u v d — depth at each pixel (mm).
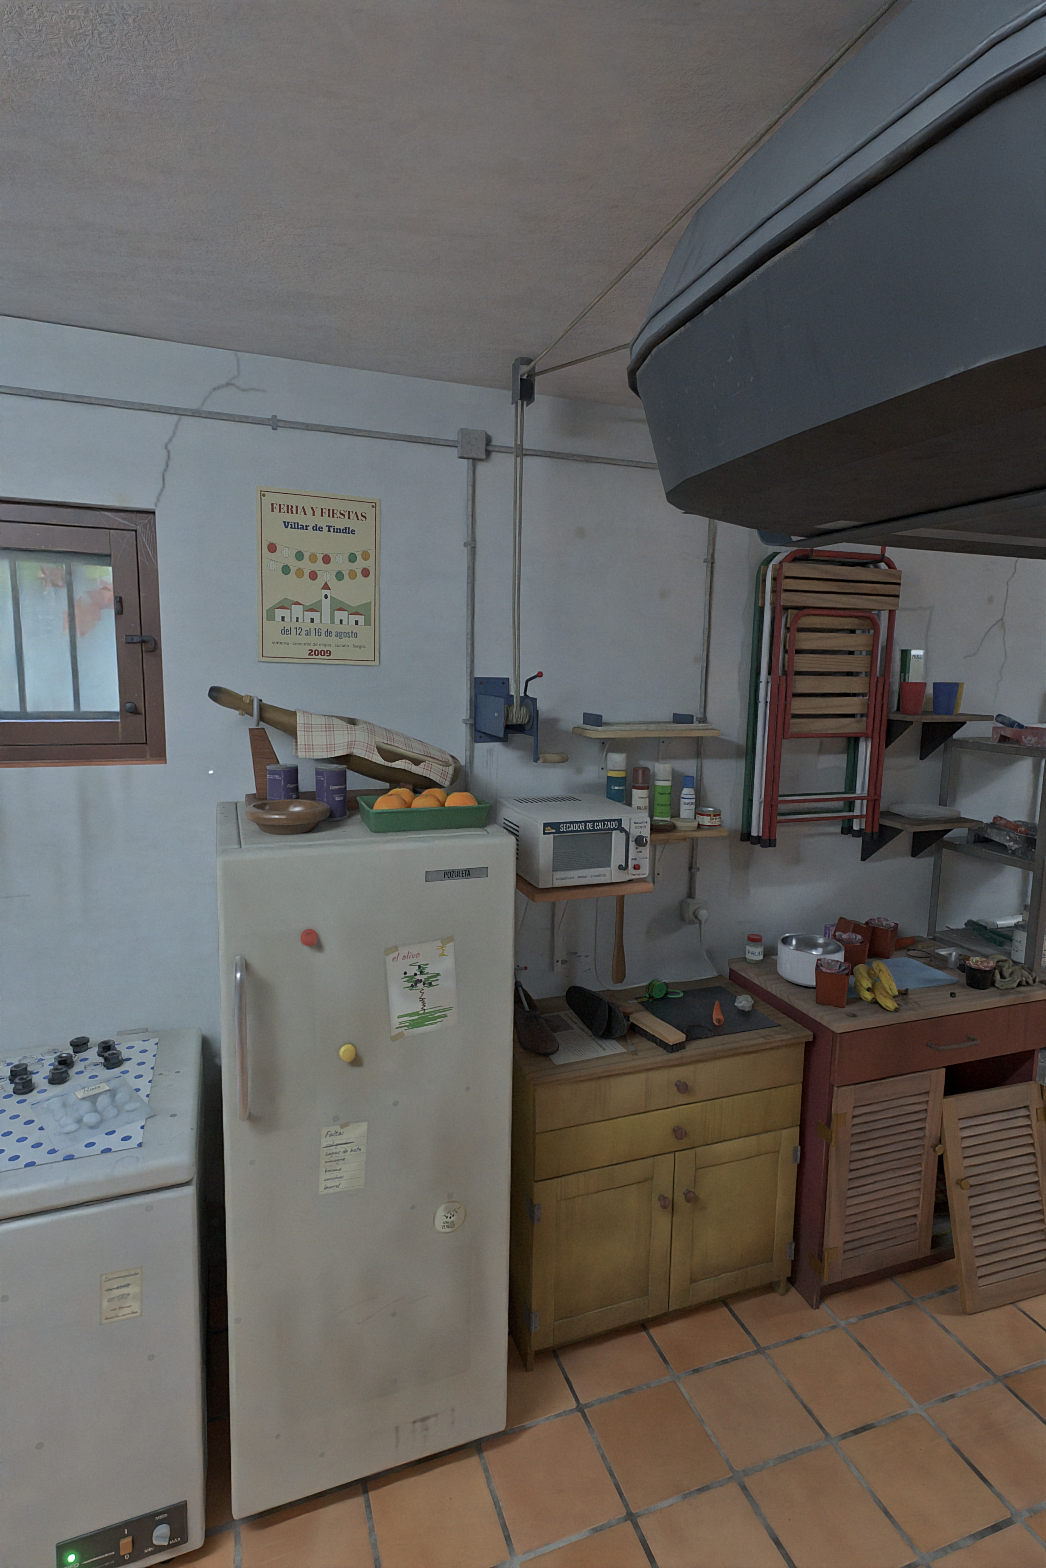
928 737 2762
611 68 997
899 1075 2268
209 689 1825
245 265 1503
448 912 1629
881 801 2770
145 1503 1574
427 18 927
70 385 1814
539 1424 1941
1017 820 2837
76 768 1918
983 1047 2357
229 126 1118
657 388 739
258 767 1885
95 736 1965
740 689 2517
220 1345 2146
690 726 2312
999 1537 1727
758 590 2450
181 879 2030
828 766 2673
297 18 932
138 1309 1519
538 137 1125
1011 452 570
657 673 2411
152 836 1994
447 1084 1679
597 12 915
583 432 2232
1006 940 2816
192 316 1734
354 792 2019
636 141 1130
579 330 1756
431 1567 1642
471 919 1648
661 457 776
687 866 2538
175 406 1888
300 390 1974
